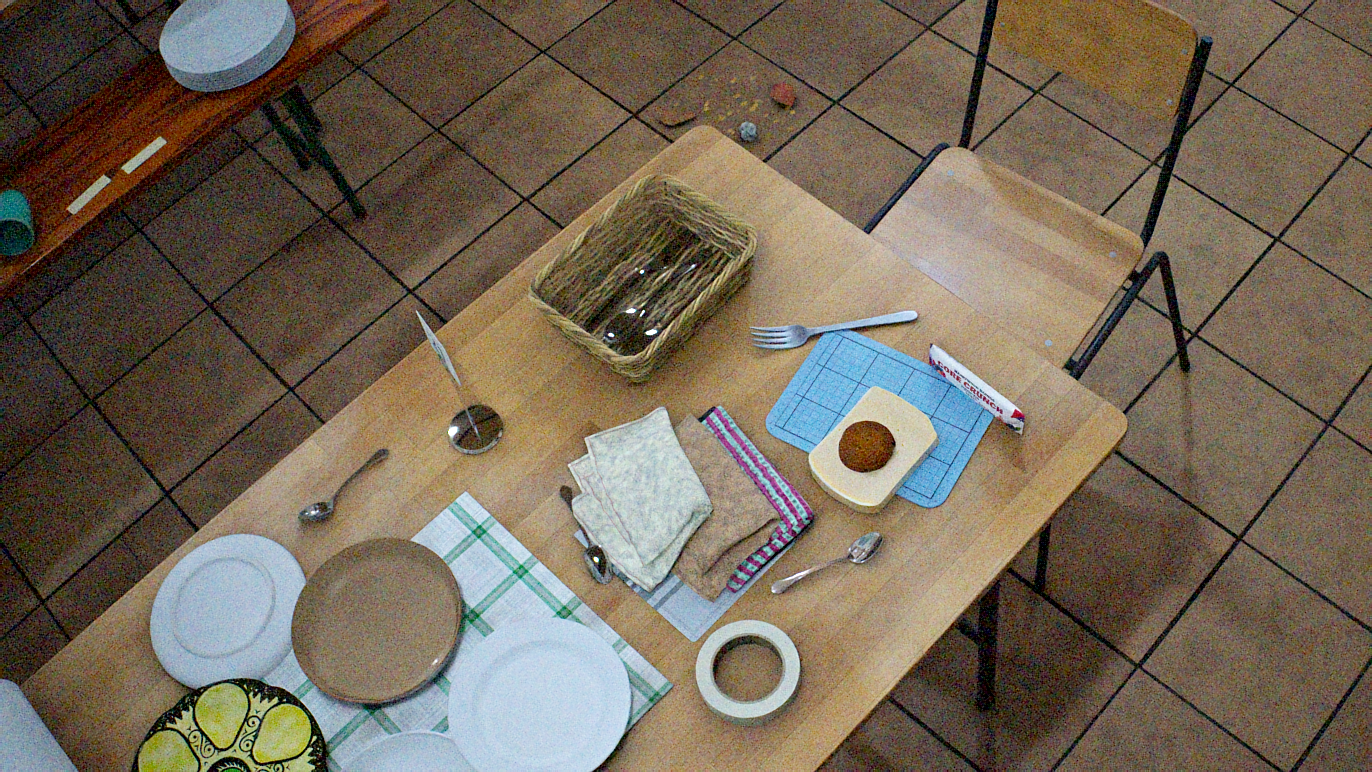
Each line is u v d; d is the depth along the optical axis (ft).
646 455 5.361
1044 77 10.111
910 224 7.395
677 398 5.671
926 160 7.722
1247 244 9.265
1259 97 10.033
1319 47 10.347
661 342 5.545
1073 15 6.925
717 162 6.387
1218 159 9.688
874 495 5.352
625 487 5.319
